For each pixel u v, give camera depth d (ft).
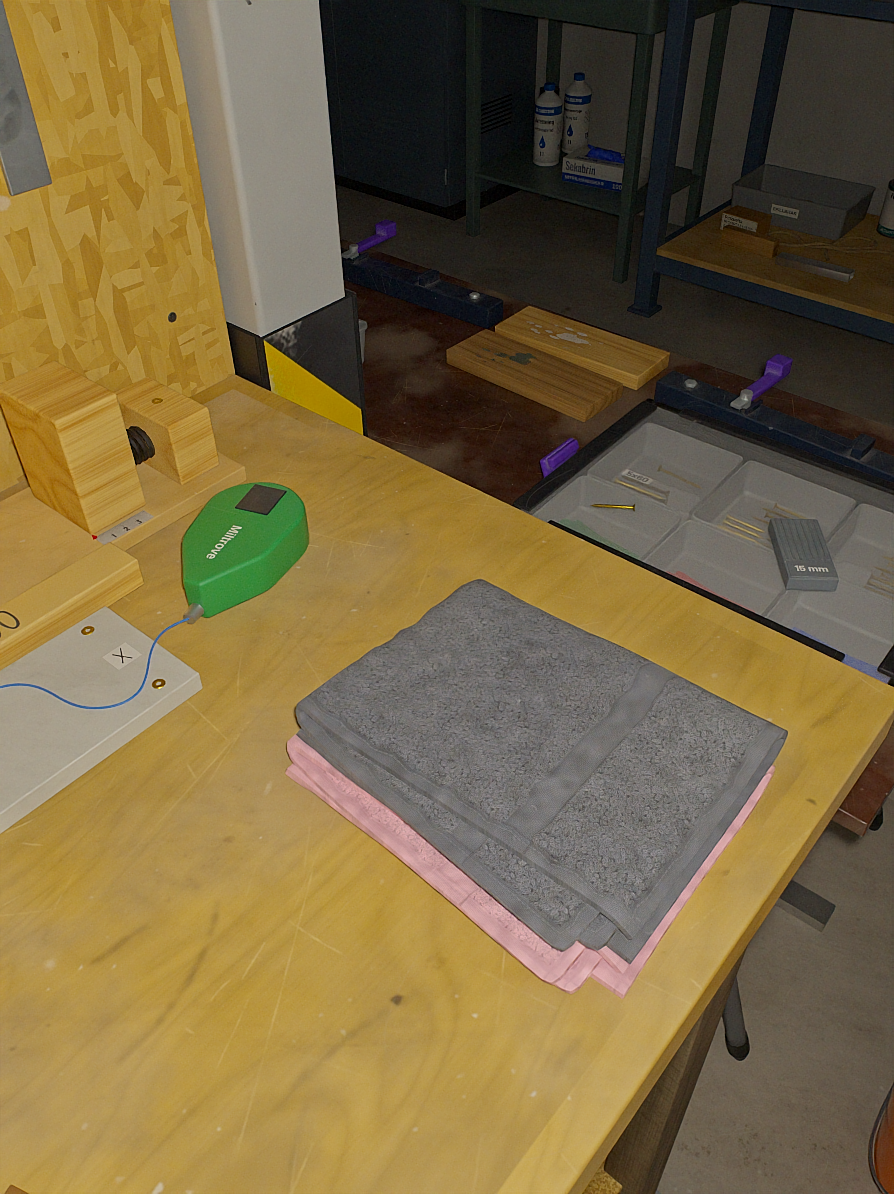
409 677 1.719
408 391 4.346
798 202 8.995
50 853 1.583
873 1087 4.066
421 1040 1.351
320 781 1.633
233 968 1.433
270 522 2.070
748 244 8.801
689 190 10.355
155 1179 1.226
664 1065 1.415
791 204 9.045
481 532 2.196
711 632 1.946
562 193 9.856
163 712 1.791
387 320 4.864
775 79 9.300
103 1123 1.276
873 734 1.748
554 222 11.113
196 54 2.233
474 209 10.613
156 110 2.233
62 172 2.127
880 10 6.822
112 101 2.145
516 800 1.520
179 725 1.783
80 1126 1.273
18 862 1.571
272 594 2.048
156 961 1.442
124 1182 1.224
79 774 1.693
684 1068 2.619
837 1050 4.181
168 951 1.454
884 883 4.775
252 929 1.479
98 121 2.140
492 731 1.625
